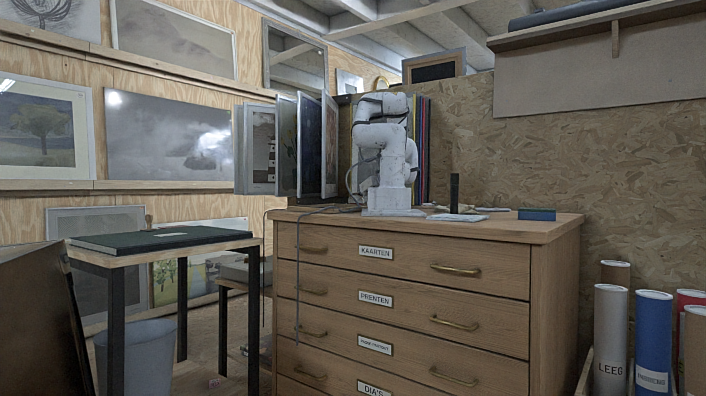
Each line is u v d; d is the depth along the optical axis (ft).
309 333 4.021
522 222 3.355
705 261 3.859
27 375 2.585
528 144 4.761
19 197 7.105
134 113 8.512
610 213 4.291
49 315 2.802
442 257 3.263
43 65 7.338
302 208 4.327
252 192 6.236
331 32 13.324
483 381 3.085
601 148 4.327
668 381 3.342
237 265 6.055
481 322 3.082
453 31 14.544
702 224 3.865
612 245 4.287
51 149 7.353
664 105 4.012
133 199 8.623
